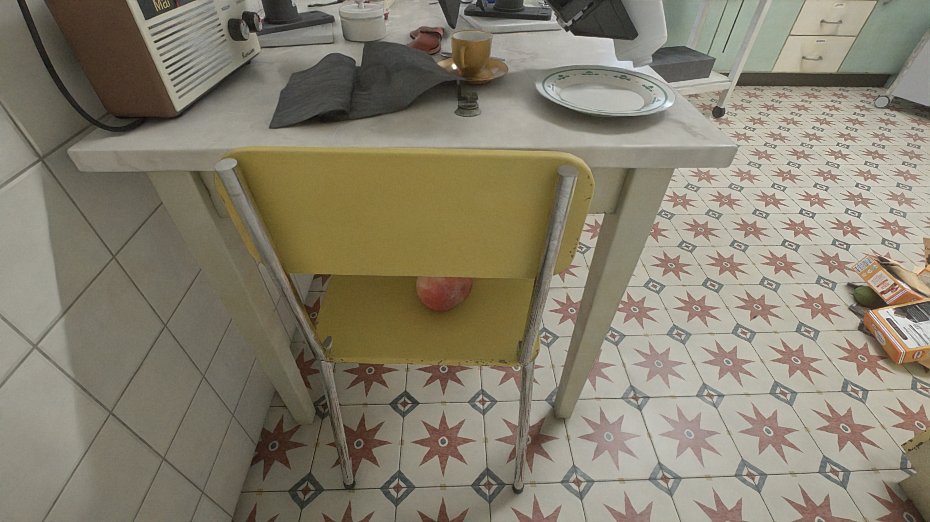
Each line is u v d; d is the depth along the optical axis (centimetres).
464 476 92.7
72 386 50.0
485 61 61.4
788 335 123.1
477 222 42.8
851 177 192.1
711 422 102.7
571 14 57.0
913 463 87.2
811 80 279.2
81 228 51.6
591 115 54.5
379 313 68.3
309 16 83.0
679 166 50.1
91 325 52.8
